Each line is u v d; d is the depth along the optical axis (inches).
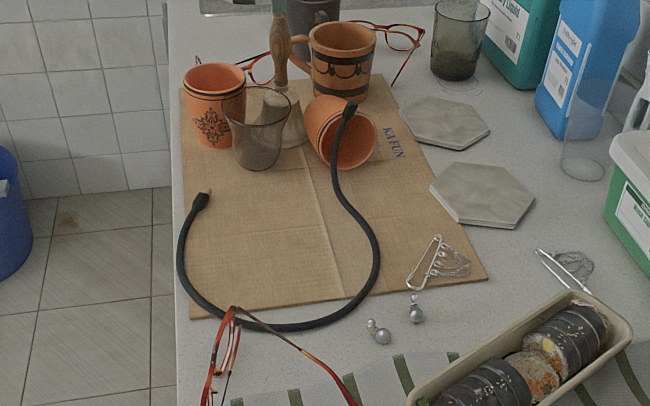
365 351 22.69
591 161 31.97
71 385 62.42
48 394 61.58
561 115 32.38
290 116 31.17
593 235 27.79
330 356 22.48
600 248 27.18
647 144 26.43
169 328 68.10
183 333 23.01
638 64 33.63
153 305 70.40
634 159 25.41
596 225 28.30
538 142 33.08
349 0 45.73
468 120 33.77
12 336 66.58
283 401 20.99
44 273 73.46
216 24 42.22
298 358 22.37
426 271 25.56
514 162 31.67
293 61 34.82
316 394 21.23
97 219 80.65
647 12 32.56
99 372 63.65
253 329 23.03
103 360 64.74
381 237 26.97
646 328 23.95
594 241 27.50
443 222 27.83
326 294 24.44
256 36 41.10
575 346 20.96
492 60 38.93
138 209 82.37
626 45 29.86
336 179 29.06
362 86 34.08
